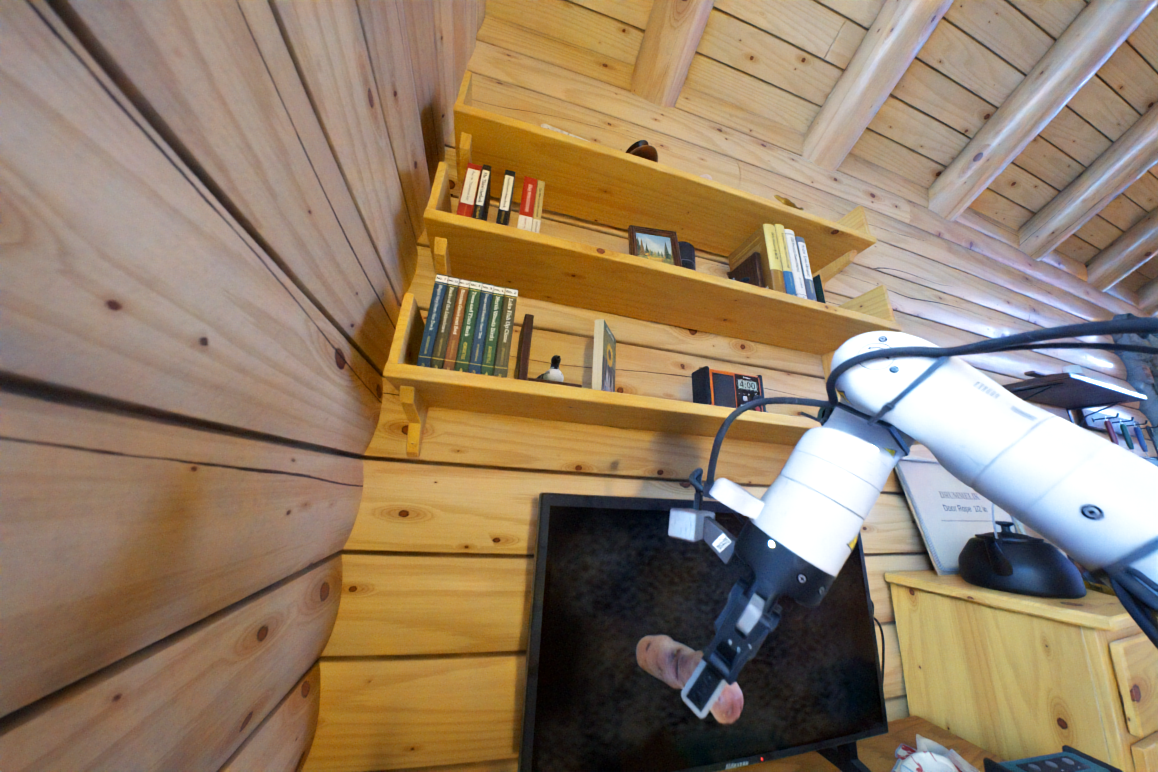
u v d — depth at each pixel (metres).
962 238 1.638
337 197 0.407
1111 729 0.516
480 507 0.694
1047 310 1.688
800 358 1.065
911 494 0.976
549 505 0.565
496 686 0.618
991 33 1.242
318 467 0.476
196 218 0.229
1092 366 1.699
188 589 0.260
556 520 0.561
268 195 0.299
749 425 0.707
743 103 1.406
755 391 0.781
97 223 0.164
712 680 0.255
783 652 0.598
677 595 0.578
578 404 0.614
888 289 1.305
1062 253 2.010
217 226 0.251
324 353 0.437
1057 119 1.470
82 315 0.168
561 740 0.474
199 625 0.298
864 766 0.568
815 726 0.575
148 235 0.192
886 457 0.265
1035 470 0.191
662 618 0.560
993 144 1.421
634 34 1.228
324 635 0.540
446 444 0.717
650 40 1.141
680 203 0.902
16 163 0.127
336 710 0.544
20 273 0.138
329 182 0.383
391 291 0.687
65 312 0.160
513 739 0.602
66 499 0.167
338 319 0.492
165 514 0.229
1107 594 0.686
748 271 0.897
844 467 0.262
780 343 1.016
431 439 0.710
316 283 0.413
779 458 0.928
